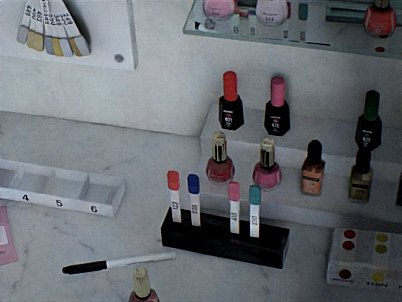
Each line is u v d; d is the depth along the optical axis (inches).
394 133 45.05
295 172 46.04
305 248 43.98
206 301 42.64
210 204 46.36
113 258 45.31
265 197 45.14
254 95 47.22
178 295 43.13
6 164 50.13
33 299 44.18
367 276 40.22
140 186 48.53
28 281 45.02
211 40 45.71
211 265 44.12
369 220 43.28
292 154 45.55
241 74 46.55
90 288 44.18
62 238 46.71
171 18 45.62
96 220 47.26
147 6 45.61
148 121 51.15
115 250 45.66
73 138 51.88
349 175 45.18
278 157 46.03
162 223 46.48
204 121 49.70
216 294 42.84
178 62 47.45
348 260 40.81
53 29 46.73
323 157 44.96
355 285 41.67
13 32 48.88
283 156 45.86
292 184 45.49
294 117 46.91
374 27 38.56
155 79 48.81
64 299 43.93
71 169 50.15
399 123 45.09
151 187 48.36
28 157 51.29
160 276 44.10
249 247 43.02
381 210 43.41
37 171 49.65
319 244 44.01
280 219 45.37
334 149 44.88
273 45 44.58
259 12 40.32
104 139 51.47
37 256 46.09
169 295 43.21
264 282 42.91
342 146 44.95
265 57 45.26
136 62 47.87
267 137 46.15
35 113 53.82
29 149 51.74
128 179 49.01
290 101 46.65
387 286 41.09
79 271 44.65
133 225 46.66
